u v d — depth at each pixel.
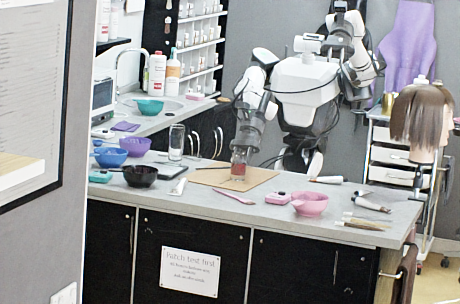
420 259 5.675
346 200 3.696
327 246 3.354
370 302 3.346
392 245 3.282
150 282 3.590
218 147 6.083
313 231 3.361
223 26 6.263
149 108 4.870
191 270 3.529
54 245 2.230
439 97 3.630
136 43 5.493
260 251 3.434
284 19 6.201
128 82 5.472
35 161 1.659
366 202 3.602
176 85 5.452
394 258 3.684
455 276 5.723
